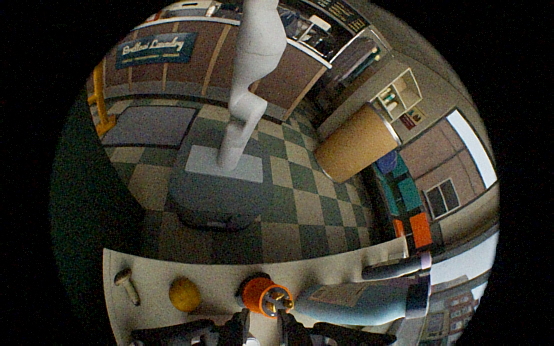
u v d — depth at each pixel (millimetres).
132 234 417
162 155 717
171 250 584
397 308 91
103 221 205
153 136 704
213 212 494
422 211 1144
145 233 533
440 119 678
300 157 1399
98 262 152
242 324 78
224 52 599
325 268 307
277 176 1131
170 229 619
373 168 1481
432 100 661
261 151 727
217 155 574
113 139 493
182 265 177
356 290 168
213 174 532
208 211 481
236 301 189
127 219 373
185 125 875
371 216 1803
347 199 1566
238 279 212
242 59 150
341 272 328
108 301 71
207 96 977
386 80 749
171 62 501
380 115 798
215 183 534
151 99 769
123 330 63
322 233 1138
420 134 1108
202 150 545
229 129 398
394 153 1292
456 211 662
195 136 562
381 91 864
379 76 808
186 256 615
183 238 641
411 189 1257
